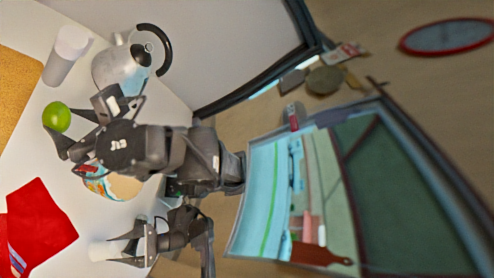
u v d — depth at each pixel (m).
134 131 0.160
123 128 0.172
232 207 0.712
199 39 0.388
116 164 0.166
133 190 0.360
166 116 0.604
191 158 0.134
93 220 0.492
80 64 0.647
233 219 0.622
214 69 0.404
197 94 0.541
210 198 1.083
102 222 0.490
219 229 0.740
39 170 0.535
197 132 0.135
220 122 1.377
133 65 0.472
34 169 0.535
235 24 0.221
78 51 0.418
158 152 0.135
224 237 0.617
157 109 0.610
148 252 0.305
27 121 0.577
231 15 0.217
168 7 0.401
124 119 0.174
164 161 0.136
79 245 0.469
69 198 0.512
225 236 0.611
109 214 0.498
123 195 0.356
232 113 1.181
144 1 0.450
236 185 0.138
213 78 0.430
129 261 0.322
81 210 0.502
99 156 0.187
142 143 0.149
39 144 0.557
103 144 0.187
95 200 0.511
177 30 0.436
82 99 0.606
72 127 0.576
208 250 0.159
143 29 0.416
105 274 0.435
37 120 0.579
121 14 0.552
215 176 0.104
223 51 0.327
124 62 0.489
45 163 0.541
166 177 0.523
